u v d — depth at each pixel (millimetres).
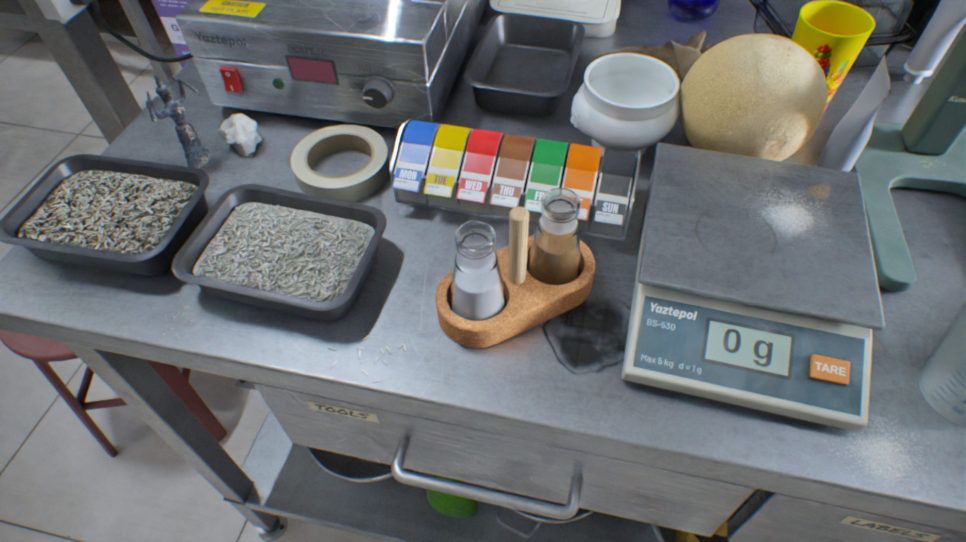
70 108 2269
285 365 568
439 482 602
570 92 832
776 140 641
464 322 558
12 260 653
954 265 635
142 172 685
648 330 542
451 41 774
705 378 524
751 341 530
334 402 598
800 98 623
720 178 622
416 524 1110
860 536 562
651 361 533
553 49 892
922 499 486
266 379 587
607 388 550
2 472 1403
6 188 2000
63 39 818
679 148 652
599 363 566
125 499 1361
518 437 559
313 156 735
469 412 542
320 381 562
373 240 605
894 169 696
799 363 520
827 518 548
